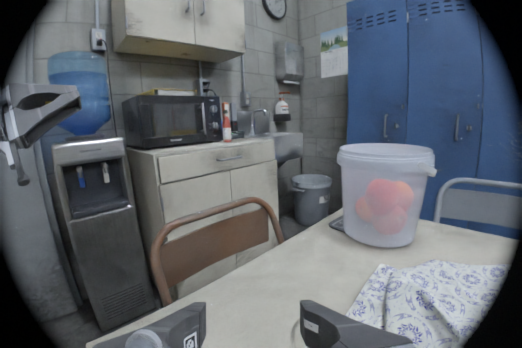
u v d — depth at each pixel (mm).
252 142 1357
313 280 405
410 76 1335
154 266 511
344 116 2169
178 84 1573
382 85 1469
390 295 316
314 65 2298
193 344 141
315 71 2302
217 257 675
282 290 384
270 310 342
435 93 1254
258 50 2015
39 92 237
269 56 2112
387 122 1491
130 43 1145
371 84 1519
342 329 121
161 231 544
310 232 580
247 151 1315
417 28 1245
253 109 2061
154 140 1134
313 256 478
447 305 289
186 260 599
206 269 1213
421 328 259
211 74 1735
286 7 2121
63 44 1086
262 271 438
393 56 1382
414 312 277
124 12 1021
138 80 1393
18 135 207
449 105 1212
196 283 1180
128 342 92
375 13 1399
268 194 1471
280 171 2416
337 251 490
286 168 2476
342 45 2046
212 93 1762
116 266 1084
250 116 2032
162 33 1142
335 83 2173
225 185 1232
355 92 1611
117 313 1101
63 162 891
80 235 963
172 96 1166
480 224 1177
